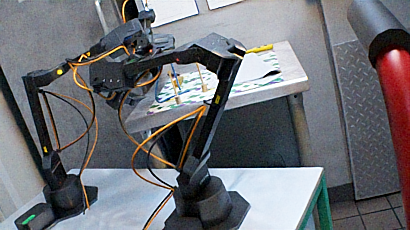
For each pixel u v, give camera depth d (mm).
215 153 1939
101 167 2118
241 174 1113
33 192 2302
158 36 1174
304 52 1658
